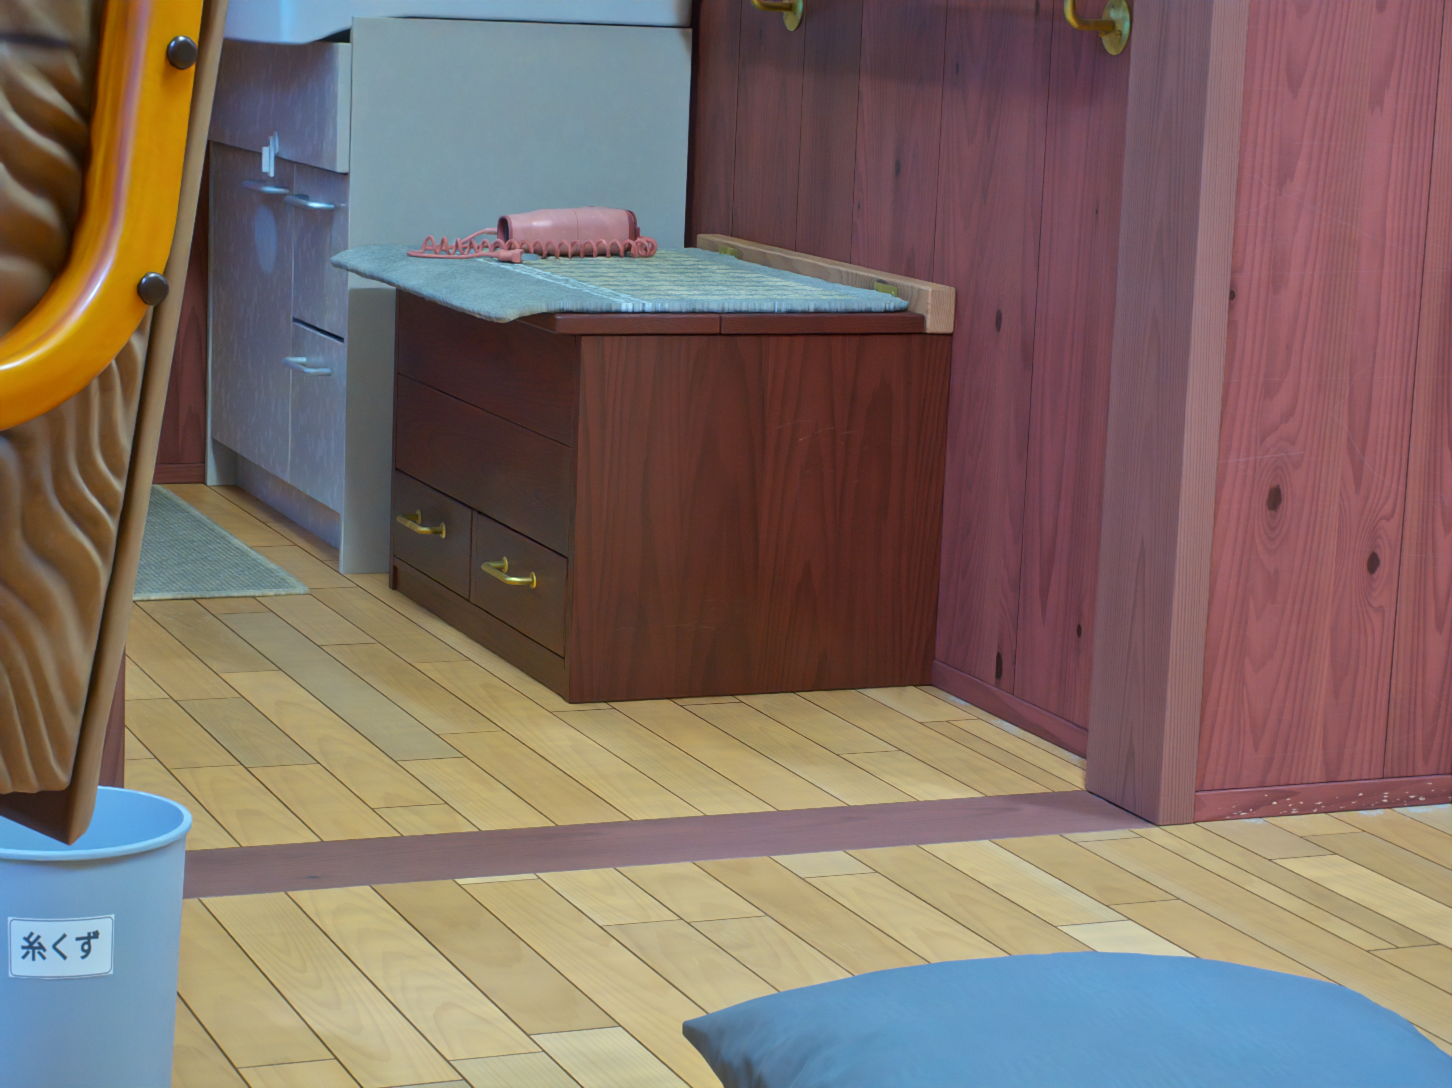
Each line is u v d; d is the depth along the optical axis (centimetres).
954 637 358.8
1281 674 309.0
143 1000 207.1
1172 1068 190.8
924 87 361.7
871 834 298.5
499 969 253.4
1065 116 332.0
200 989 245.4
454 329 379.2
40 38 128.9
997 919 272.9
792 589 354.6
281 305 439.7
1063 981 207.6
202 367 480.0
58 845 217.8
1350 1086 189.0
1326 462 306.8
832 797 311.7
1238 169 297.3
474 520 374.4
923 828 301.5
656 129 421.3
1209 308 297.8
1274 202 299.4
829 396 352.2
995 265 347.2
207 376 478.5
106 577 135.6
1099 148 325.6
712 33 417.9
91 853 201.9
